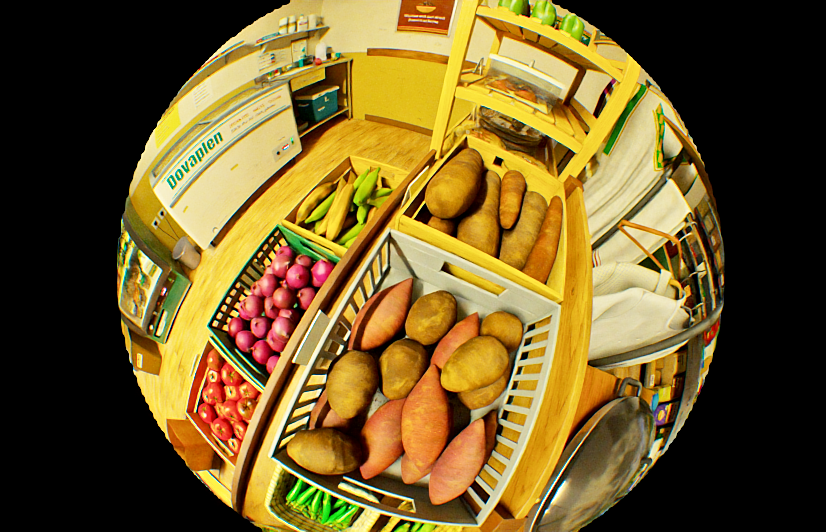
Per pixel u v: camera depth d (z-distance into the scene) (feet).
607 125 0.962
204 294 3.286
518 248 1.215
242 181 3.721
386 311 0.980
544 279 1.083
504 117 2.324
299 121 5.380
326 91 5.009
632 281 1.051
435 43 3.637
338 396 0.701
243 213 4.383
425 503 0.577
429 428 0.663
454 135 2.080
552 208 1.212
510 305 1.110
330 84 5.744
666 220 0.980
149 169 1.306
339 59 4.270
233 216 4.302
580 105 1.552
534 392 0.789
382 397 0.966
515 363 1.096
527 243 1.224
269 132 3.664
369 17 2.945
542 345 0.928
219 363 1.147
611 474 0.397
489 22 1.118
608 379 1.083
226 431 0.886
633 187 1.537
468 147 1.628
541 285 0.969
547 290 0.961
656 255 4.112
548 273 1.095
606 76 2.173
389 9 2.614
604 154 1.495
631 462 0.373
